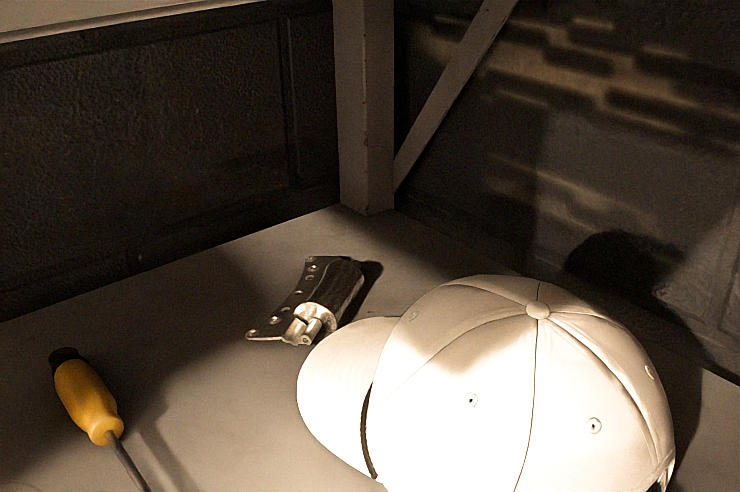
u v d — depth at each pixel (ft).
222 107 2.427
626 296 2.086
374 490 1.444
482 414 1.221
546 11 1.985
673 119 1.789
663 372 1.750
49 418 1.643
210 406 1.674
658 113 1.817
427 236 2.393
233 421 1.628
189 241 2.544
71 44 2.038
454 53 2.100
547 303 1.359
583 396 1.211
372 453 1.455
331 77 2.670
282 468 1.501
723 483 1.436
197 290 2.122
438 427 1.264
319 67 2.618
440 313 1.380
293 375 1.769
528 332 1.287
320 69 2.625
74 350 1.749
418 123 2.330
